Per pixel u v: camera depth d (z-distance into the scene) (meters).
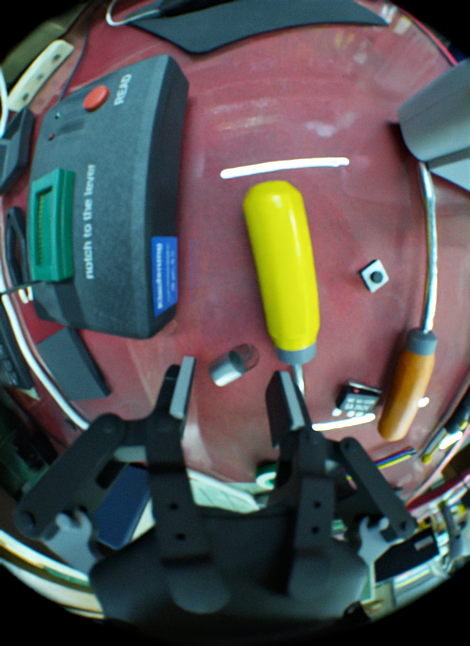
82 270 0.081
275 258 0.082
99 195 0.070
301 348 0.097
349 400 0.116
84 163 0.065
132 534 0.106
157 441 0.058
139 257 0.077
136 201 0.070
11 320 0.151
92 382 0.147
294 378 0.113
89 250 0.078
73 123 0.058
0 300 0.056
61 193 0.063
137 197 0.069
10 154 0.096
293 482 0.053
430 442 0.133
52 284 0.087
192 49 0.063
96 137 0.061
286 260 0.082
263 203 0.075
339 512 0.054
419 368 0.090
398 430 0.101
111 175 0.066
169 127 0.069
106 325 0.088
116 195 0.069
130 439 0.059
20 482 0.257
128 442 0.058
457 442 0.133
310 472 0.056
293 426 0.077
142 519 0.129
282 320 0.092
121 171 0.066
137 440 0.060
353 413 0.124
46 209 0.067
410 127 0.054
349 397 0.115
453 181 0.063
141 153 0.063
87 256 0.079
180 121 0.077
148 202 0.072
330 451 0.069
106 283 0.081
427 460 0.126
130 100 0.054
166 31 0.052
